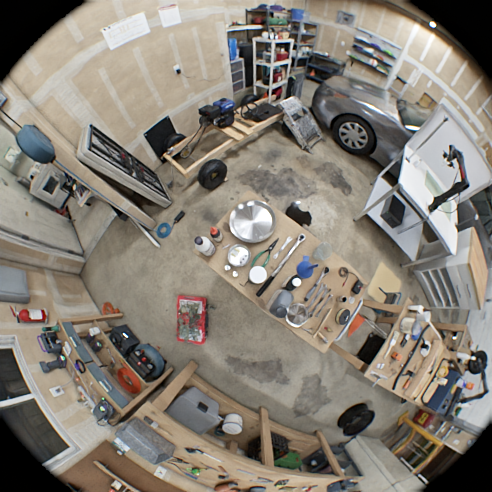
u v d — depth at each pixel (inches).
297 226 32.23
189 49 33.38
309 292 28.82
